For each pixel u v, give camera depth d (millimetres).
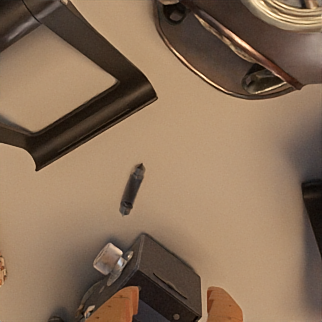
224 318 215
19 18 214
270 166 318
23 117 325
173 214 333
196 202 329
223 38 195
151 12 301
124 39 306
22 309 363
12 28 216
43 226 344
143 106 305
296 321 344
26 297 360
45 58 314
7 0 214
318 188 315
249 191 324
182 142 319
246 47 184
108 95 308
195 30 284
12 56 315
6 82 320
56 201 338
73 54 311
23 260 352
